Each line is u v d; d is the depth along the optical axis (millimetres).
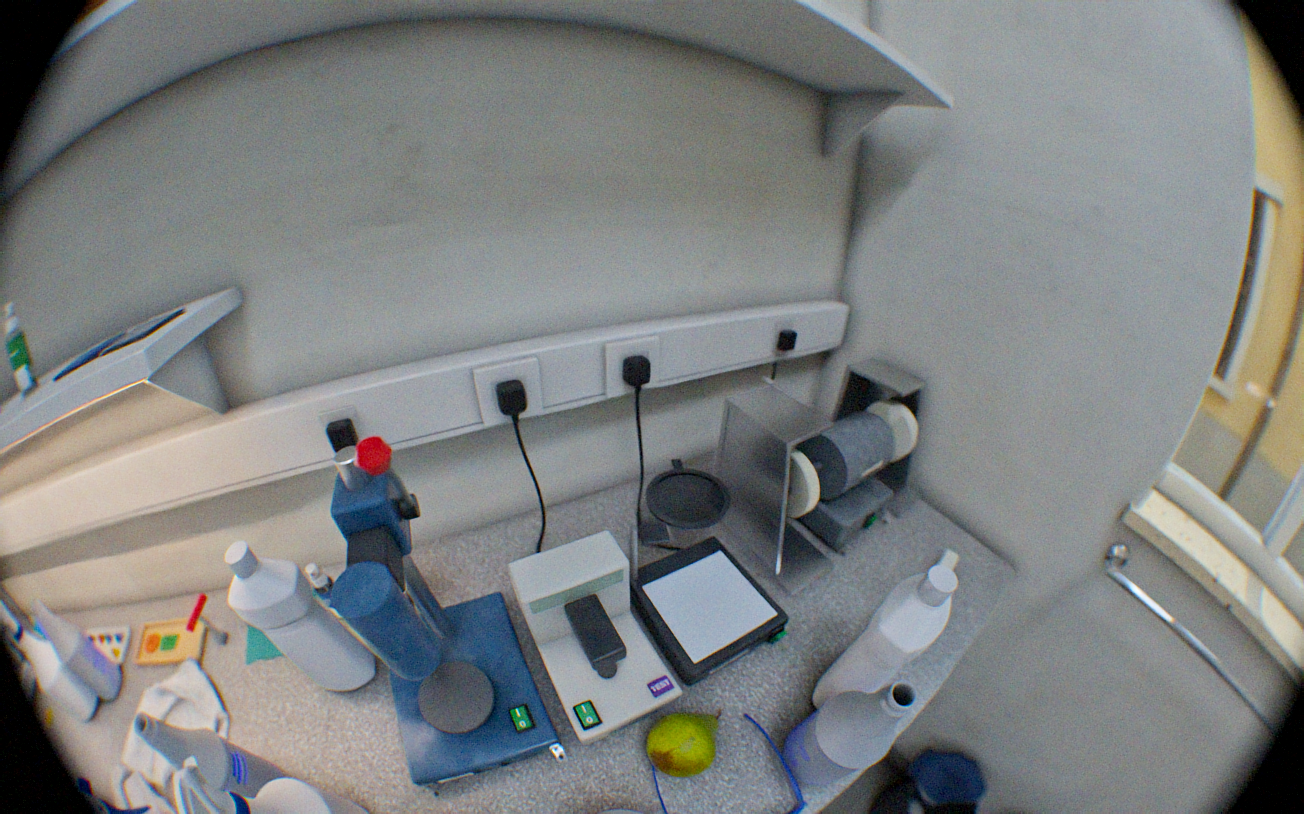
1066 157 340
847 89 514
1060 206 381
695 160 527
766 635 450
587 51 377
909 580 319
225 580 384
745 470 583
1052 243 414
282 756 216
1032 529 522
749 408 561
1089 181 321
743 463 583
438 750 284
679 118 481
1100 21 161
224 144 205
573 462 676
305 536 458
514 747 308
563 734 354
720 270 646
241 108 197
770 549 566
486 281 467
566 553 426
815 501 542
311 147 275
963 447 645
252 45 156
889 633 278
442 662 381
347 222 341
